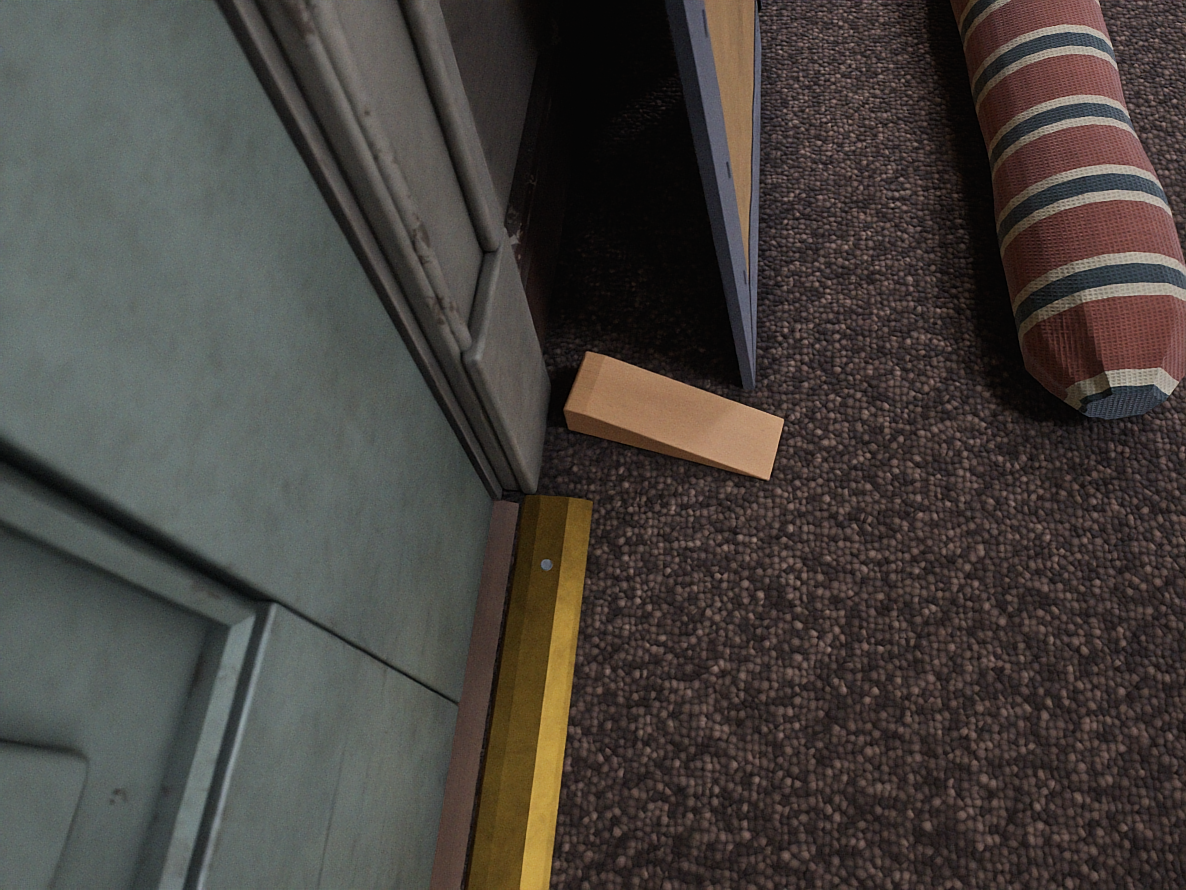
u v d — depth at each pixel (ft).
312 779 0.809
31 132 0.425
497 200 1.387
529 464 1.438
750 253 1.539
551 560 1.450
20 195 0.421
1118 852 1.173
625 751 1.311
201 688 0.659
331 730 0.849
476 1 1.196
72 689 0.529
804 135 1.848
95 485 0.491
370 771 0.962
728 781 1.275
